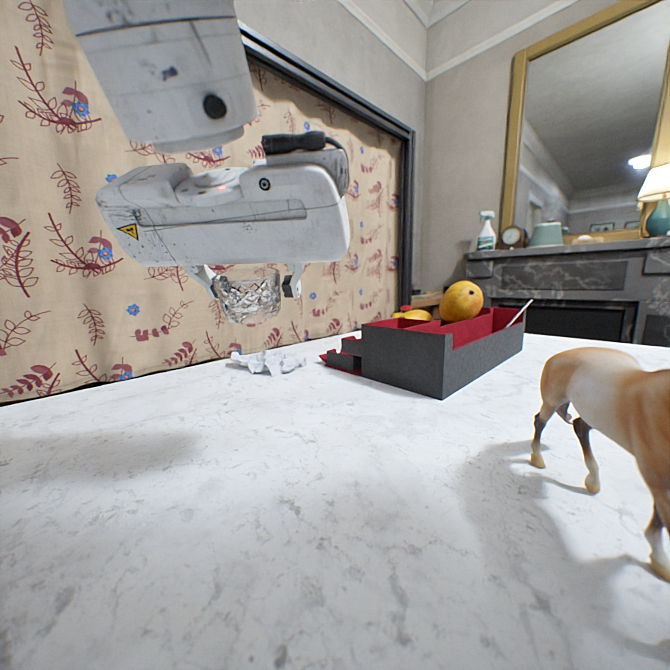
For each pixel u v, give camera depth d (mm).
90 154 501
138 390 510
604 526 214
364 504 240
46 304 487
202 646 149
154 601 171
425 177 2436
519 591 171
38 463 307
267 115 725
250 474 281
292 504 242
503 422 368
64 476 285
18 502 252
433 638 150
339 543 205
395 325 599
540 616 159
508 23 1897
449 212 2341
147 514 236
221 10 152
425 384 452
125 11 133
